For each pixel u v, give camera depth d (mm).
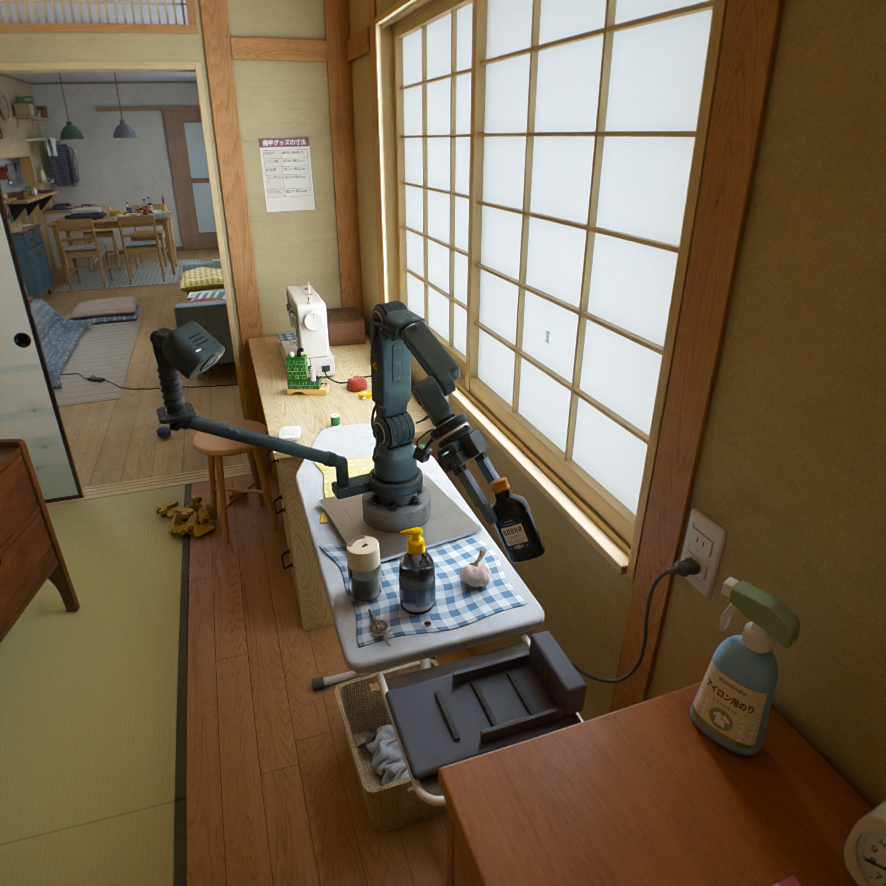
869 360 621
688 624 968
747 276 758
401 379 1201
